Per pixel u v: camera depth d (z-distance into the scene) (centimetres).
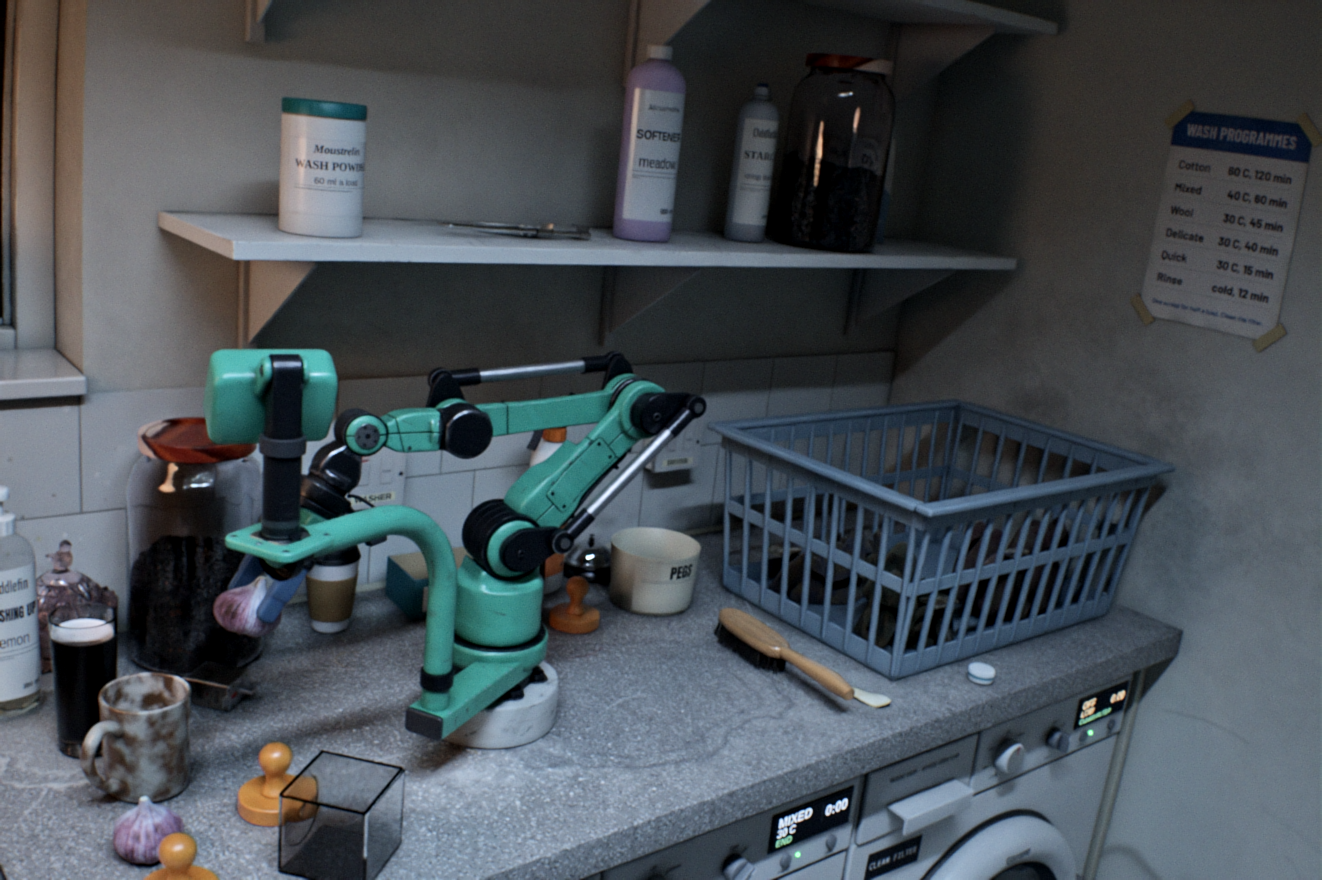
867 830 146.7
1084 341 185.7
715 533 196.2
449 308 157.4
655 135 151.0
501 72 152.9
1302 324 159.1
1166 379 175.6
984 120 196.7
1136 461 174.9
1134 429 180.3
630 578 160.0
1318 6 152.2
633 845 114.4
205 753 117.6
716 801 120.2
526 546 121.8
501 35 151.5
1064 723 170.7
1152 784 182.2
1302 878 163.2
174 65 128.7
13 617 116.0
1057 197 187.3
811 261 162.2
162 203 131.9
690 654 150.8
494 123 154.2
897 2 164.3
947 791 152.4
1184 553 175.5
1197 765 176.1
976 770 159.0
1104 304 182.5
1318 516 159.4
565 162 162.3
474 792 116.1
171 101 129.6
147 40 126.2
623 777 121.5
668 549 170.1
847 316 205.2
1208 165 167.5
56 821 103.5
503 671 121.4
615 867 120.7
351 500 151.1
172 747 107.9
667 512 190.4
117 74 125.3
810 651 155.6
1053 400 190.8
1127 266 179.0
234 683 126.0
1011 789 167.2
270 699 129.2
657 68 149.2
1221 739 172.8
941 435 208.7
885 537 145.9
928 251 185.3
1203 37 166.2
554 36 156.2
